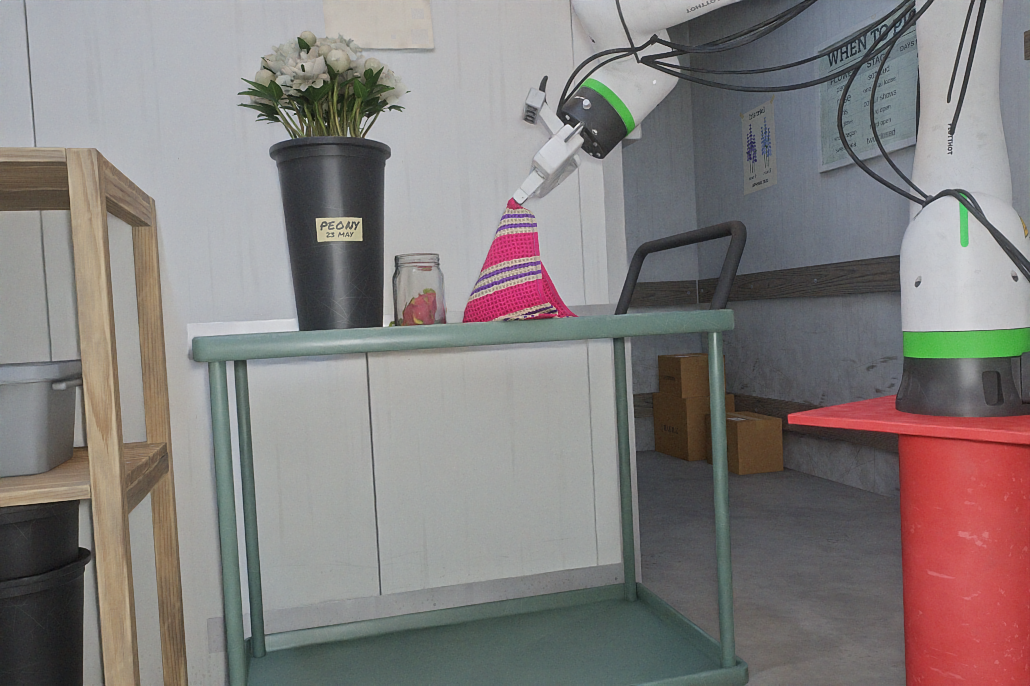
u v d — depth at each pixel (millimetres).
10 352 1479
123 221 1522
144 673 1552
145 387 1497
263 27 1578
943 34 1063
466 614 1640
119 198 1228
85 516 1519
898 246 3189
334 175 1255
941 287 906
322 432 1627
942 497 912
